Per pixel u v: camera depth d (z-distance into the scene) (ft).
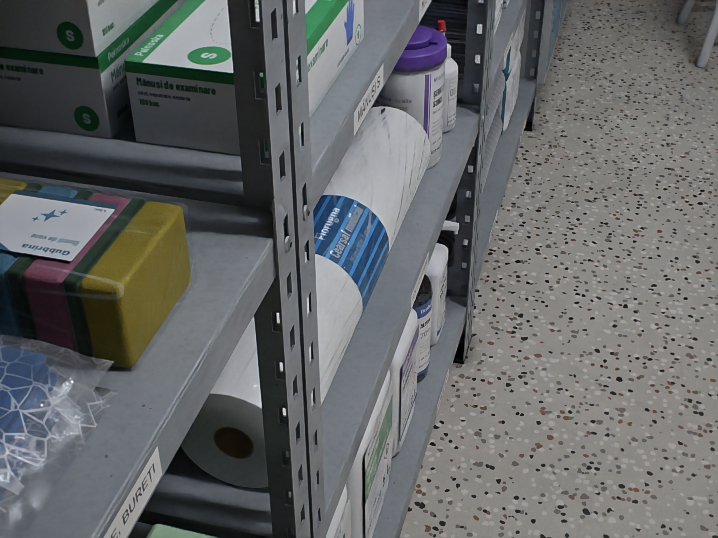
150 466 1.860
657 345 6.572
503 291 7.037
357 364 3.888
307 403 2.847
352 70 3.042
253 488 3.405
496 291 7.038
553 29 8.909
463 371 6.397
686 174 8.222
